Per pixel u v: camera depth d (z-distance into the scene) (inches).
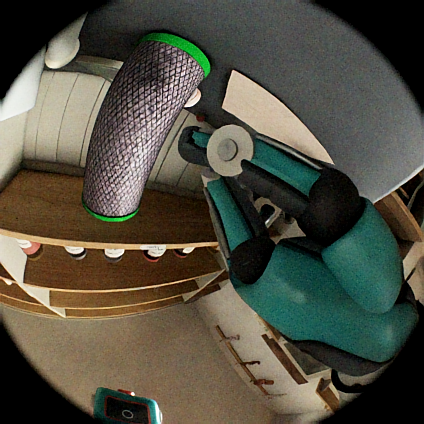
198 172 21.89
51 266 9.08
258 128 6.30
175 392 19.45
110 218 3.80
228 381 31.03
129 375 18.83
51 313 10.23
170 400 14.54
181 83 2.34
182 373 30.04
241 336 42.79
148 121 2.67
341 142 2.13
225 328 49.69
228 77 2.85
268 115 3.99
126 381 15.43
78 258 9.24
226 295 52.87
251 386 27.64
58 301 10.69
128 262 19.47
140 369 23.97
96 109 8.19
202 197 25.76
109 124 2.24
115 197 3.52
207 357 42.05
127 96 1.97
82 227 8.14
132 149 2.92
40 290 7.23
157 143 3.46
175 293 30.82
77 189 10.16
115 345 27.68
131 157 3.07
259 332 37.83
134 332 37.97
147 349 34.16
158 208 16.71
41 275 6.85
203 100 6.76
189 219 18.74
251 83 2.52
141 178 3.89
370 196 2.40
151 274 20.43
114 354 23.85
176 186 21.69
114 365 19.36
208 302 59.99
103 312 22.45
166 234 14.01
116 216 4.01
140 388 15.30
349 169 2.73
